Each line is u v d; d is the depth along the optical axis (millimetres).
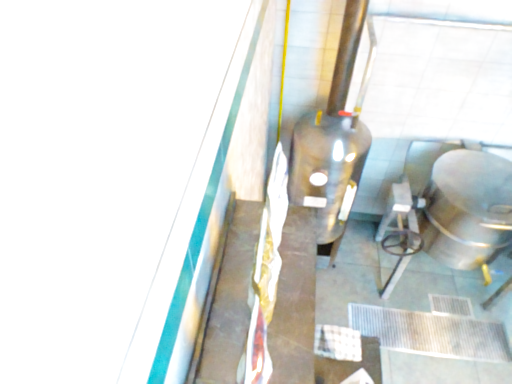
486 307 2687
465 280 2895
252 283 719
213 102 755
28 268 246
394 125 2534
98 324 355
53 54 248
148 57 405
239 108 1094
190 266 687
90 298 334
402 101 2396
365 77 1879
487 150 2586
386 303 2752
